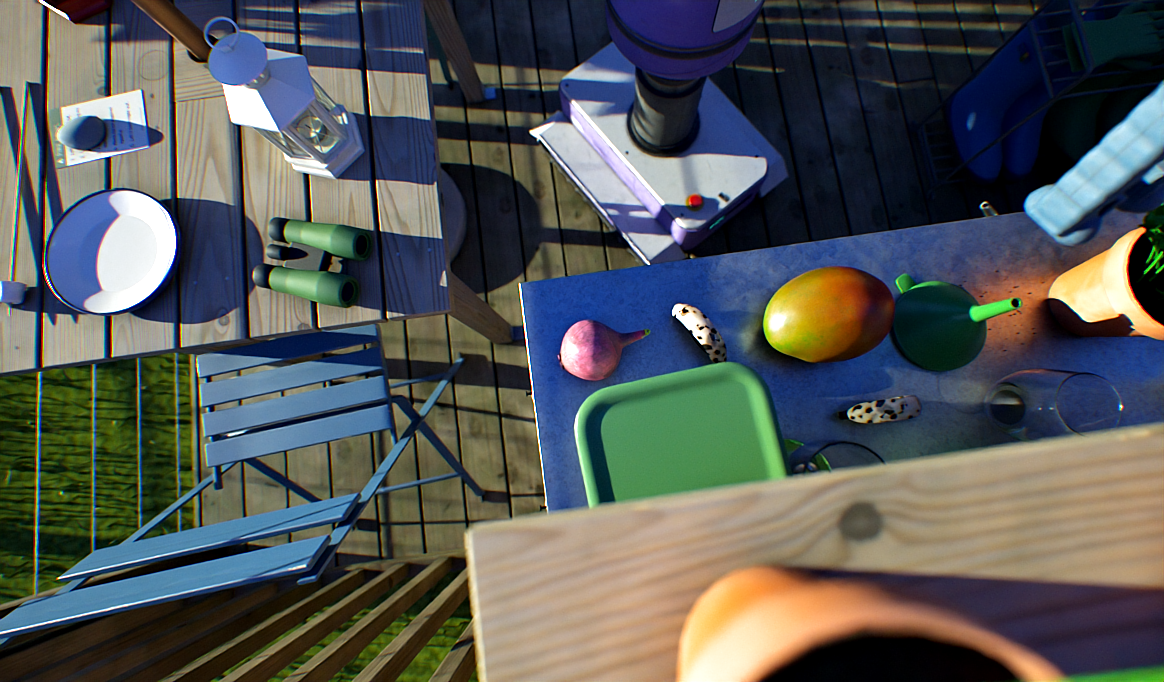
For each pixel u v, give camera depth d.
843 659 0.144
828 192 1.535
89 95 0.798
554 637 0.238
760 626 0.141
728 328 0.624
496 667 0.236
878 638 0.145
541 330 0.625
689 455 0.458
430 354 1.473
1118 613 0.237
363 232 0.727
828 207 1.528
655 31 0.833
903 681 0.143
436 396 1.170
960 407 0.608
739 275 0.633
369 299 0.746
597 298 0.631
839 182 1.546
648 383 0.465
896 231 0.640
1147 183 0.392
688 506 0.246
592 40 1.615
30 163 0.782
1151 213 0.435
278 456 1.434
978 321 0.548
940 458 0.256
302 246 0.726
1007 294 0.627
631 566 0.242
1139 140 0.324
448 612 0.907
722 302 0.629
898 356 0.617
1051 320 0.622
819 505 0.246
